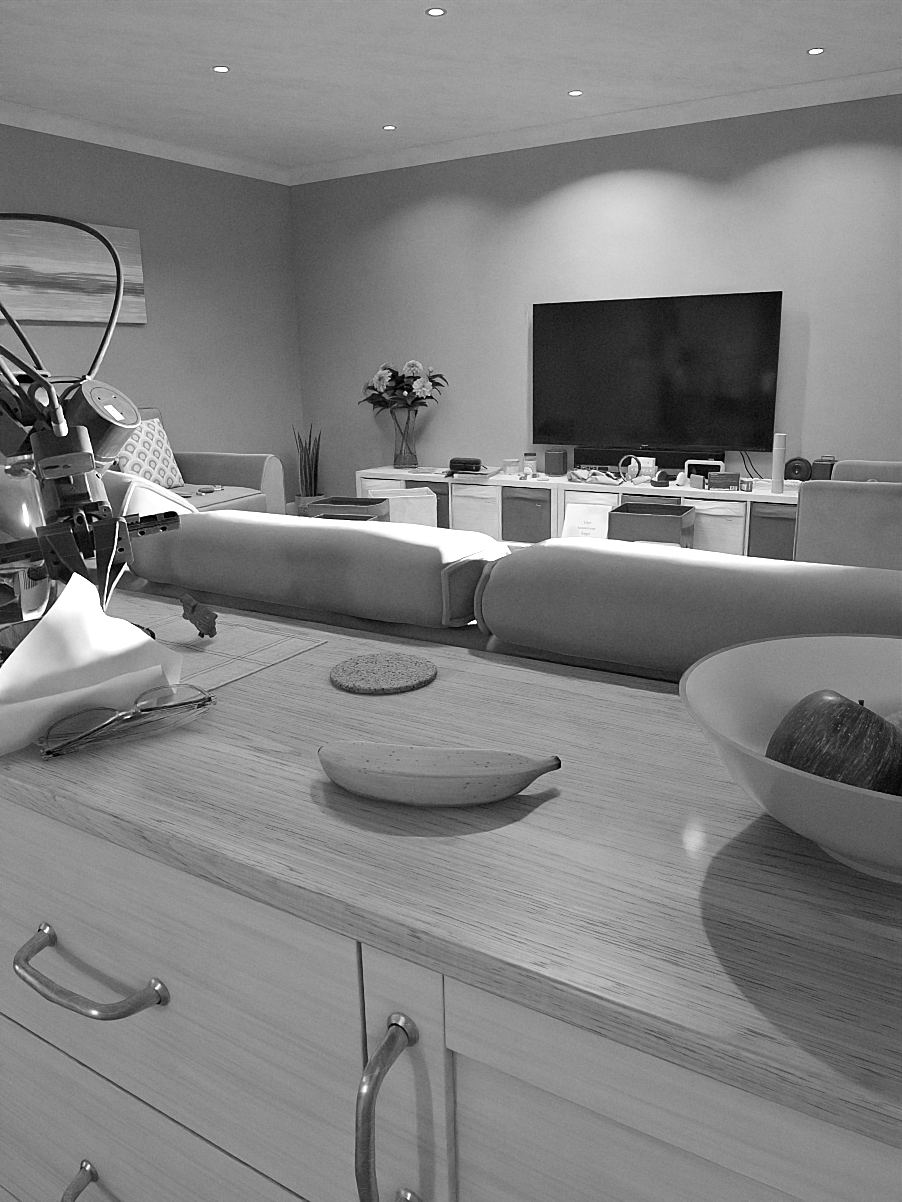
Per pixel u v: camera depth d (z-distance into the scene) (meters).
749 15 3.425
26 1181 0.824
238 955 0.562
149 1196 0.702
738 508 4.578
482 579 0.918
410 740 0.691
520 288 5.401
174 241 5.352
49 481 0.822
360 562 0.995
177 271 5.399
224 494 4.611
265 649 0.915
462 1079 0.493
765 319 4.645
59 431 0.746
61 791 0.616
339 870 0.514
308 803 0.594
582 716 0.730
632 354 5.062
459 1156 0.509
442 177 5.502
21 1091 0.781
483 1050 0.468
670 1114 0.414
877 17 3.444
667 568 0.835
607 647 0.844
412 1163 0.520
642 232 4.942
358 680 0.807
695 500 4.688
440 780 0.568
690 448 5.010
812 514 3.595
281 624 1.009
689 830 0.549
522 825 0.560
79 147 4.739
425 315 5.790
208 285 5.619
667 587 0.819
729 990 0.408
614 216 5.003
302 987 0.535
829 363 4.595
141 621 1.032
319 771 0.641
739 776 0.488
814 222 4.479
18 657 0.730
